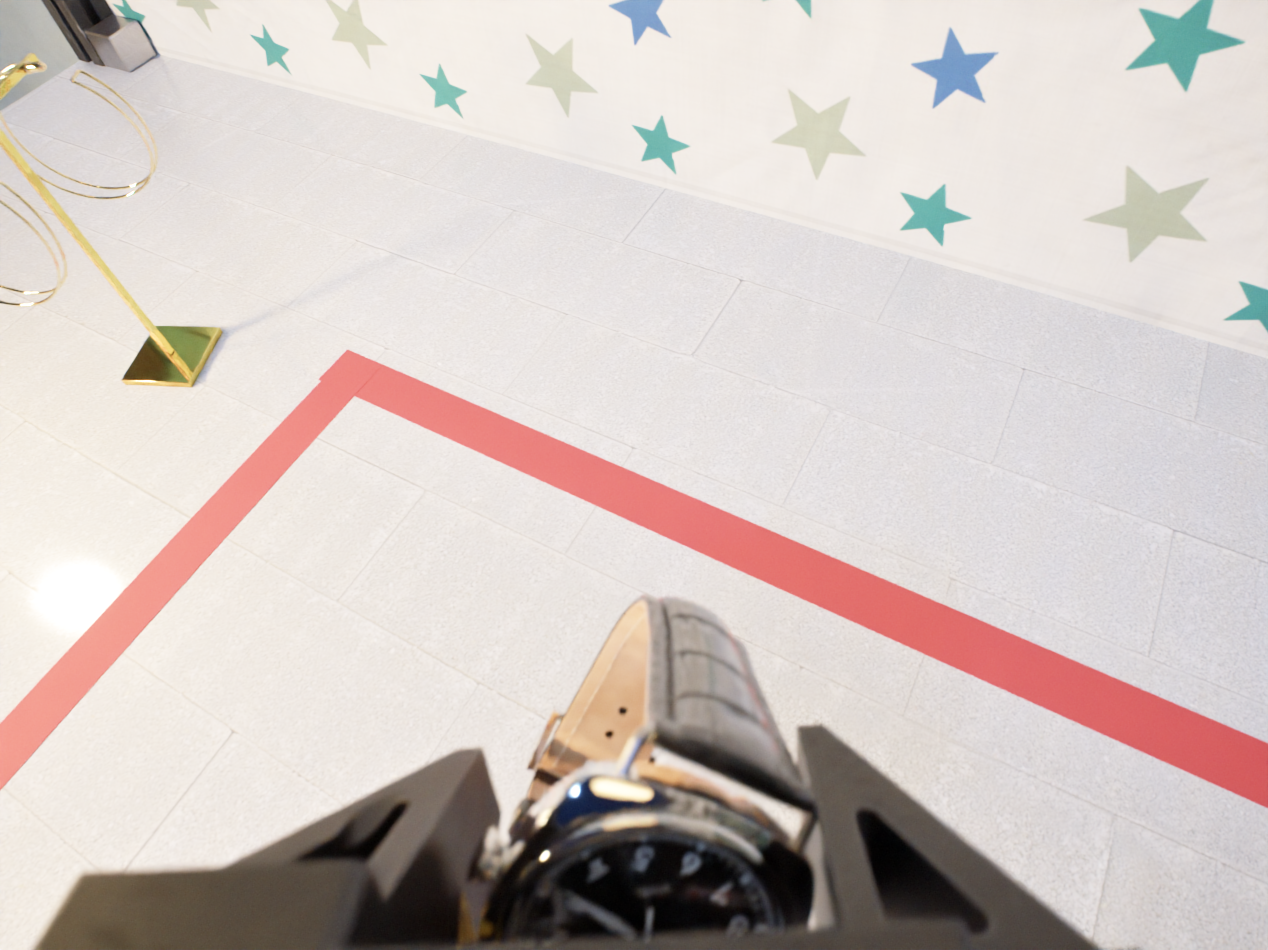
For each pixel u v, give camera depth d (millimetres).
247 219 609
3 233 627
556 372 493
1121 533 401
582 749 167
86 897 77
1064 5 375
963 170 465
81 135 704
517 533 429
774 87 484
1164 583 384
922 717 357
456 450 464
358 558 427
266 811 355
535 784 163
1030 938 88
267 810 355
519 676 383
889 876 107
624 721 165
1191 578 384
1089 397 451
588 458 453
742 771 103
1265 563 385
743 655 143
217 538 441
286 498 454
